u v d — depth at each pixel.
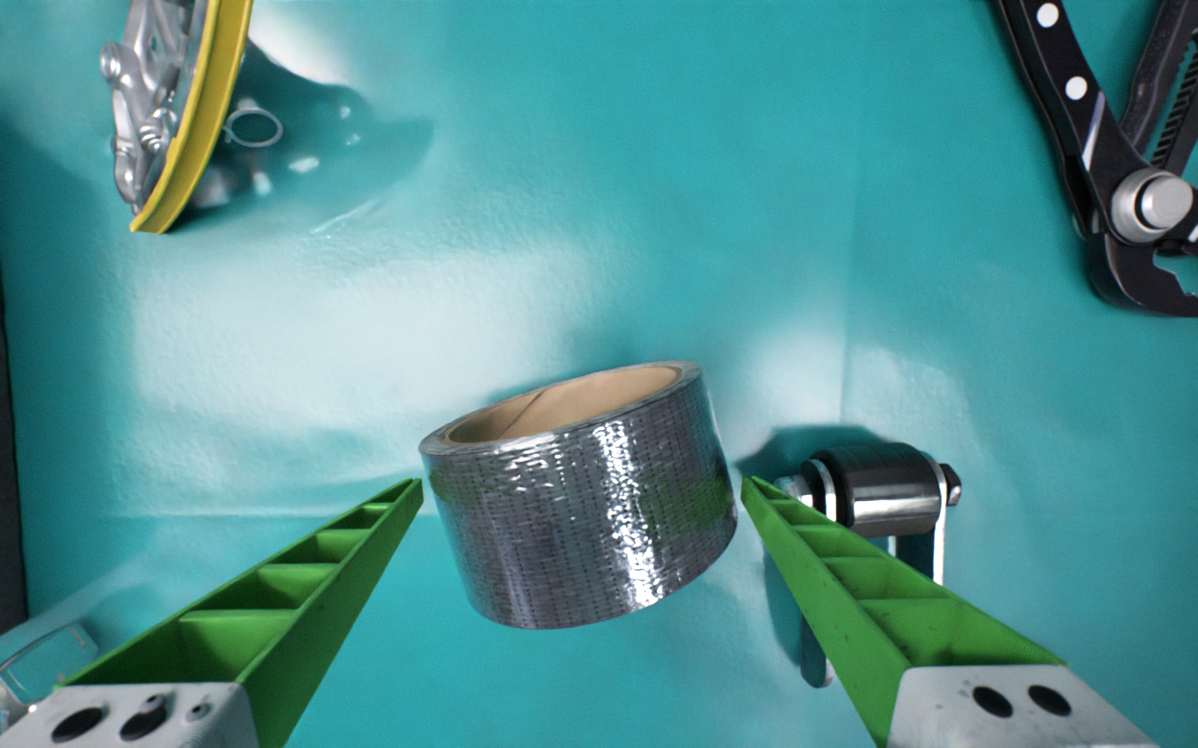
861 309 0.204
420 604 0.212
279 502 0.204
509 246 0.195
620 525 0.112
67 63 0.180
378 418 0.201
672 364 0.166
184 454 0.199
